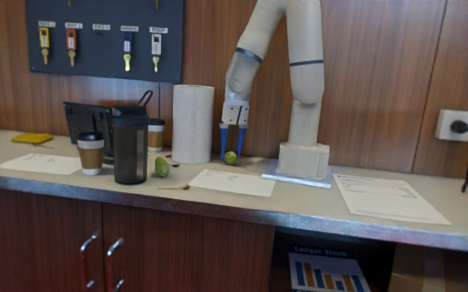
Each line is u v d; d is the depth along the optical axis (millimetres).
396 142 1082
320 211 753
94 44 1156
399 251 969
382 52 1028
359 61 1044
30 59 1208
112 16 1123
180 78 1134
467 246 683
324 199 825
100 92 1210
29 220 862
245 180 923
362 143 1100
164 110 1186
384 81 1046
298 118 942
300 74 820
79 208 829
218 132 1172
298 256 1068
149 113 1197
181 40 1104
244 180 922
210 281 815
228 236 779
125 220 815
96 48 1158
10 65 1244
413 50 1012
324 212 749
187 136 1023
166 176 912
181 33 1098
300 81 825
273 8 891
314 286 924
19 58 1231
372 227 706
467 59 994
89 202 820
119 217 816
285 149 961
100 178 864
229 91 976
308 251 1102
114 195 791
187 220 787
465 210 817
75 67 1186
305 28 792
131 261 839
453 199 887
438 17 982
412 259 931
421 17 989
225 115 1004
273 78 1099
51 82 1232
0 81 1266
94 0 1120
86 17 1138
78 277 878
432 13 982
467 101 1020
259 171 1012
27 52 1221
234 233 775
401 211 783
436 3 974
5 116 1297
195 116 1009
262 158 1158
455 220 755
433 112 1043
